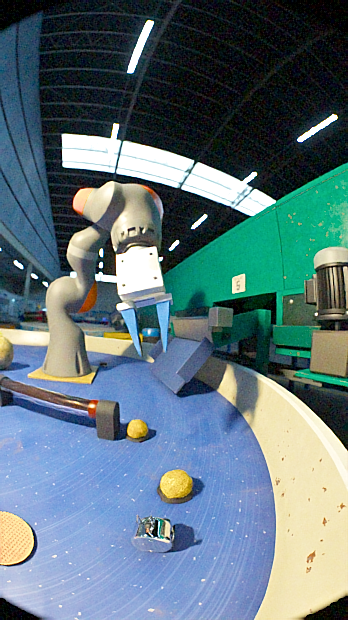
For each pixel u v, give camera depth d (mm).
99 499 173
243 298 958
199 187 12722
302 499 120
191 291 1477
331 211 455
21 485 147
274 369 780
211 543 110
